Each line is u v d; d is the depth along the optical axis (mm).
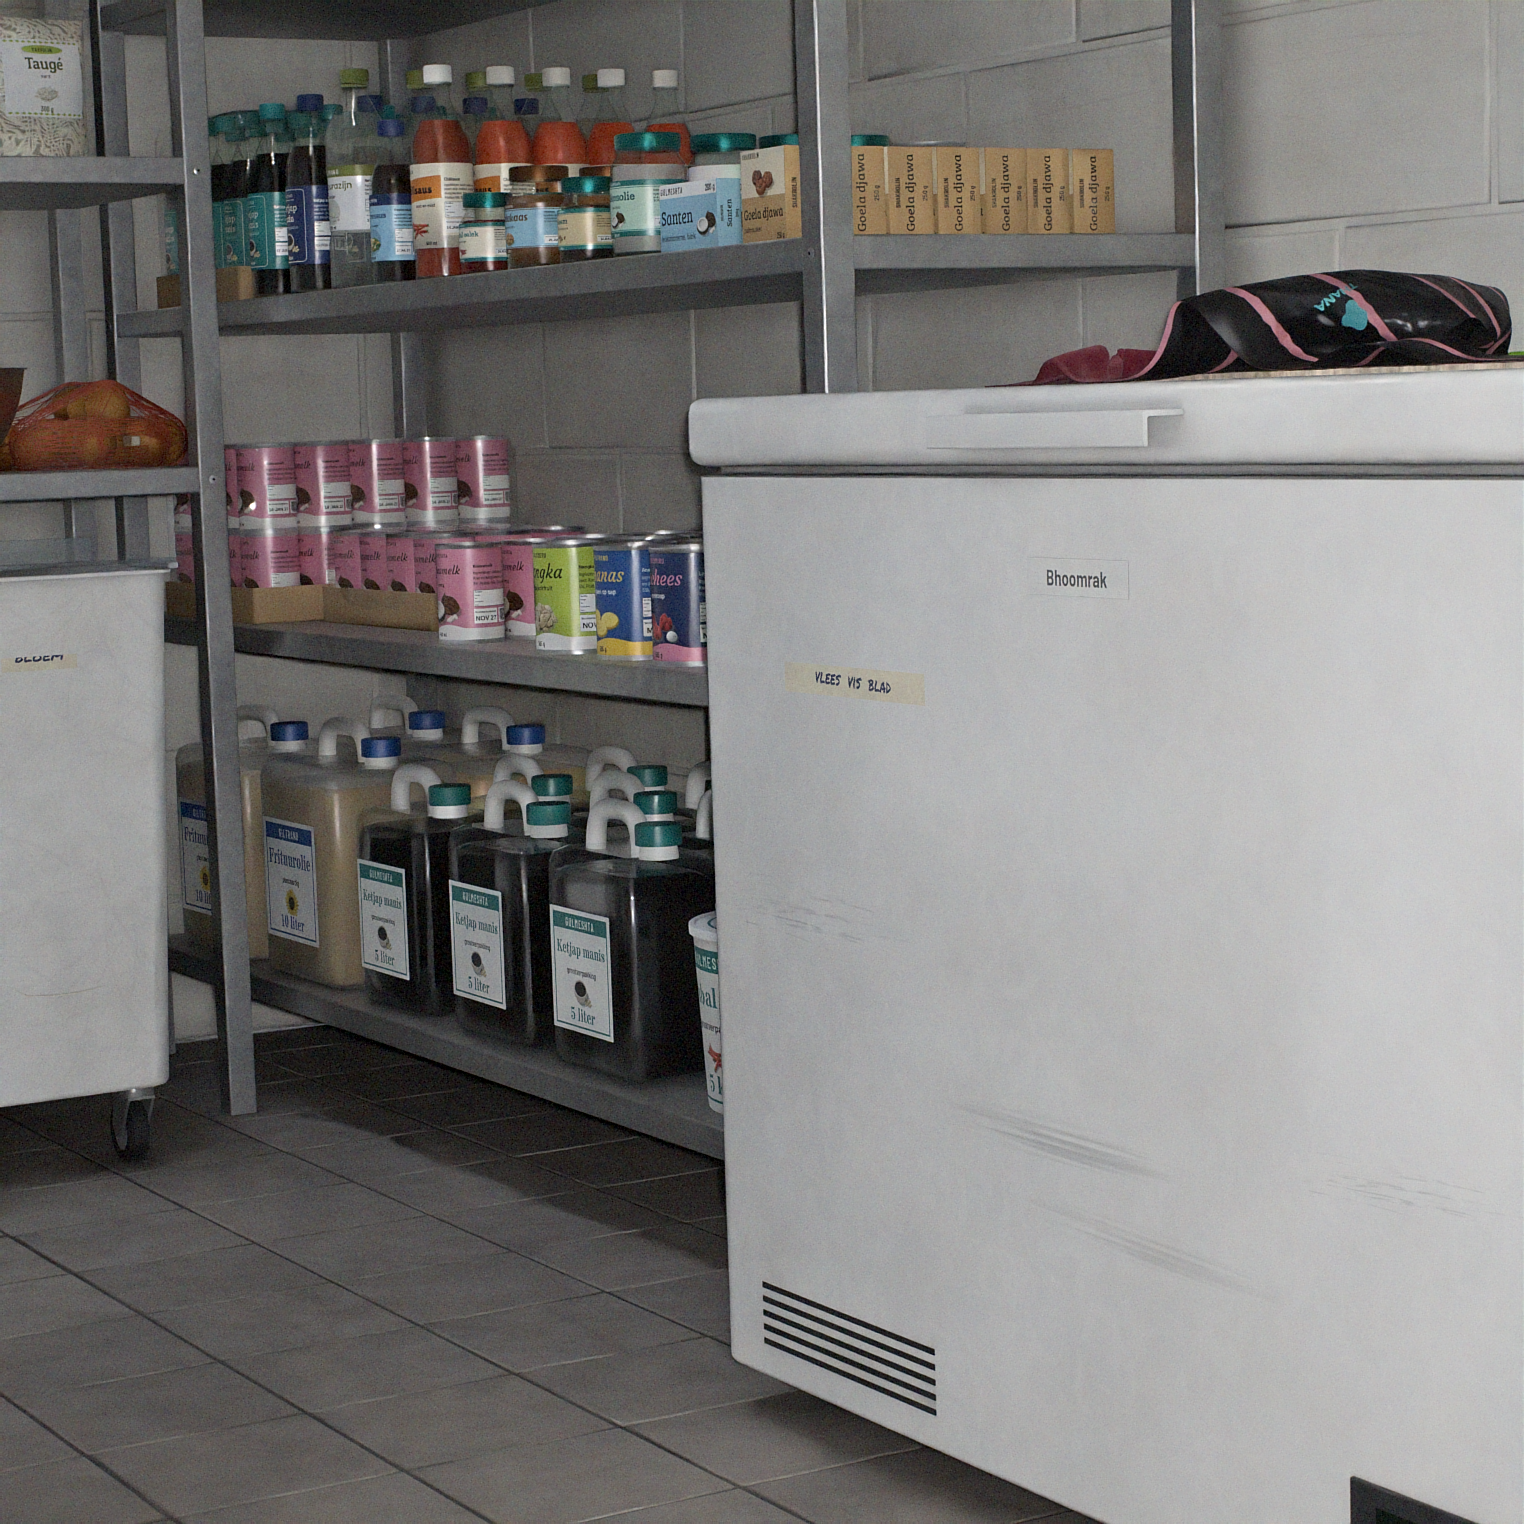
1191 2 3196
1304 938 2219
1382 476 2146
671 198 3278
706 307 4025
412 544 4088
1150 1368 2404
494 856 3753
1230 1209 2310
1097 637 2387
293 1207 3729
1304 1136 2236
